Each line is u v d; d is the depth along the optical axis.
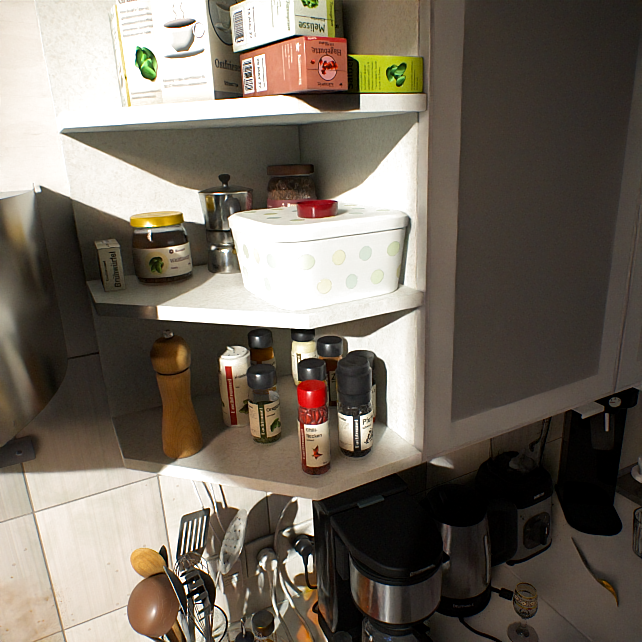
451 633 1.078
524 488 1.196
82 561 0.936
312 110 0.543
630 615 1.100
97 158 0.771
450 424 0.751
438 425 0.740
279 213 0.680
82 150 0.760
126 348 0.859
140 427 0.840
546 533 1.212
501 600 1.149
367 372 0.696
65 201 0.788
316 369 0.754
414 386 0.728
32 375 0.535
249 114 0.552
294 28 0.492
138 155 0.795
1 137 0.733
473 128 0.639
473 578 1.086
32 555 0.894
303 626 1.109
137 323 0.857
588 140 0.732
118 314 0.683
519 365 0.785
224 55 0.582
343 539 0.898
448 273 0.679
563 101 0.693
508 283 0.732
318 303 0.620
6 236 0.502
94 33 0.731
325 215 0.619
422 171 0.633
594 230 0.784
